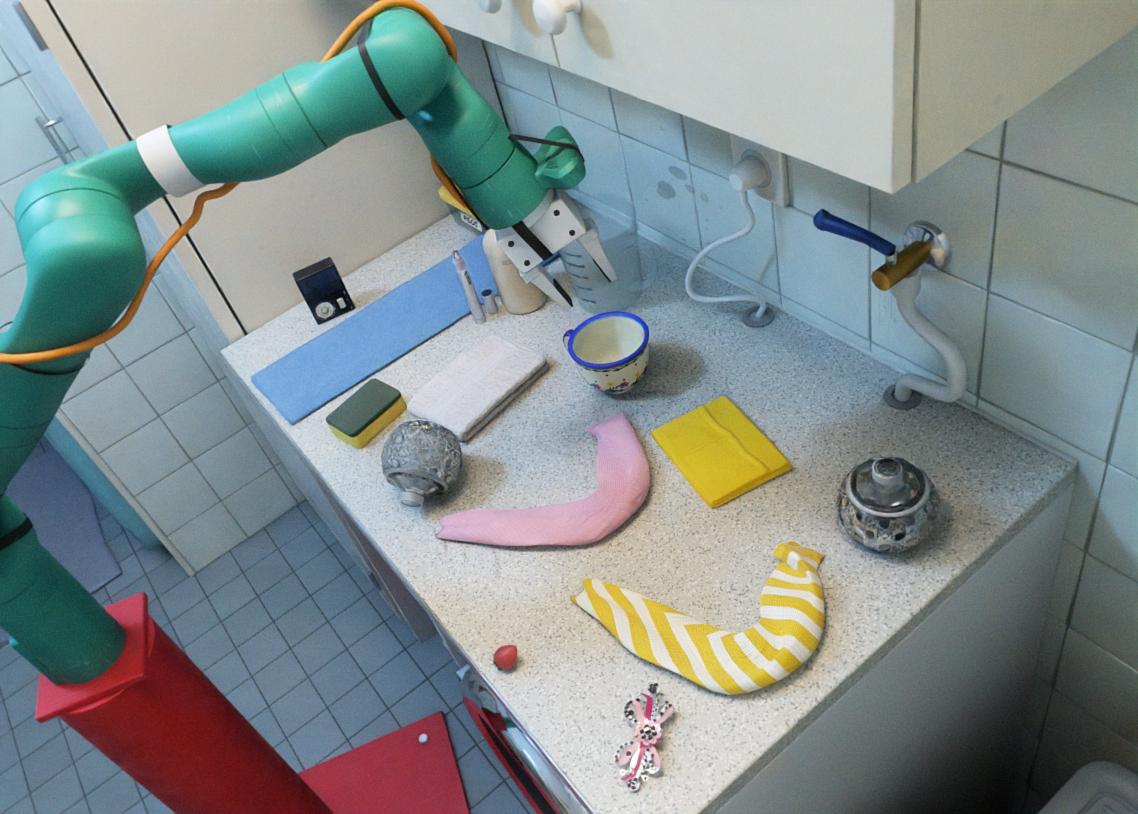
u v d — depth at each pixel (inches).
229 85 53.72
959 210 37.47
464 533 44.14
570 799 45.49
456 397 50.61
